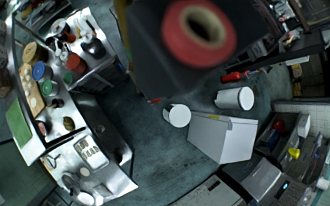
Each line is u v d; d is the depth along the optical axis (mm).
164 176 1753
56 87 674
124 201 1646
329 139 676
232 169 1648
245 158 1018
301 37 744
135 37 111
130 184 826
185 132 1789
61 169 719
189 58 84
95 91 1233
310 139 1196
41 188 1016
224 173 1781
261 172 1230
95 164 776
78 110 754
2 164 552
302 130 1186
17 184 640
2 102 249
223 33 79
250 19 110
